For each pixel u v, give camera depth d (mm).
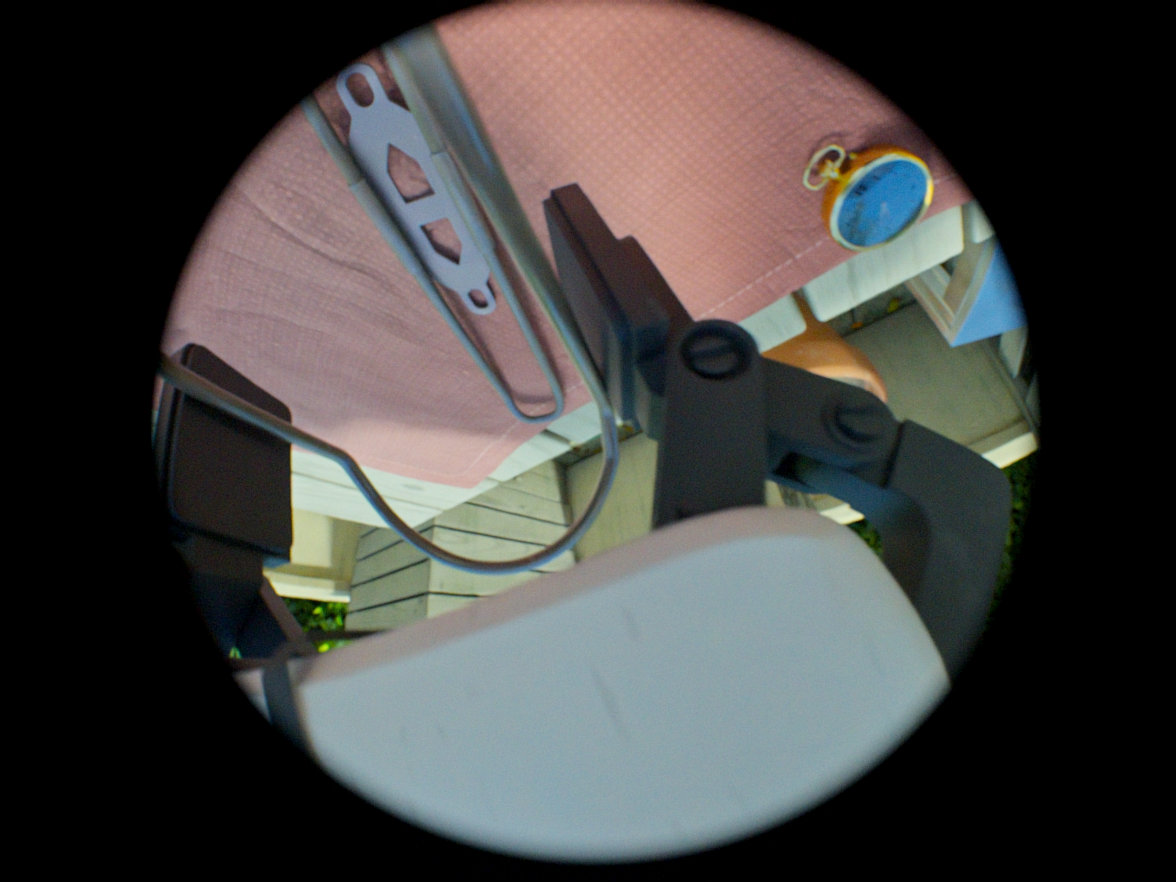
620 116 82
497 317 131
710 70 73
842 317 1170
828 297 140
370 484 102
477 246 100
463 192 87
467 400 170
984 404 919
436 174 86
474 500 1350
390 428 180
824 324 814
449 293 121
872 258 125
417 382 157
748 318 146
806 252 120
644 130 85
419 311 125
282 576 1288
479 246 100
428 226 100
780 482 63
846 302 143
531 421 174
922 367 1062
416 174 87
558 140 85
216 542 56
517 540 1455
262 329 119
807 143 89
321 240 96
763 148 90
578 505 1766
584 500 1753
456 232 100
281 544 69
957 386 982
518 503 1508
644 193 100
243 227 88
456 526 1250
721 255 119
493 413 177
